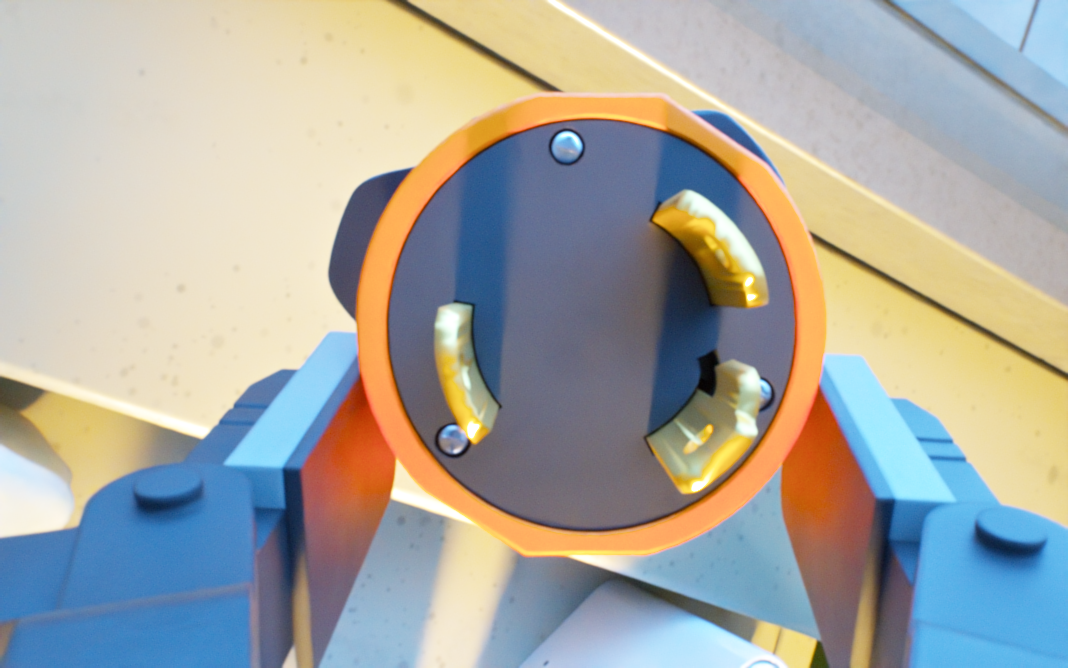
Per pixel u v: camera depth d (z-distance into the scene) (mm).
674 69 252
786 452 107
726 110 261
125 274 238
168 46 240
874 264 338
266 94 250
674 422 105
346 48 258
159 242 241
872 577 87
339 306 260
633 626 334
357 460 106
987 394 366
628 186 104
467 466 106
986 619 67
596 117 104
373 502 115
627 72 259
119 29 235
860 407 101
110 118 235
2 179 226
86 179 233
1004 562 74
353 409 103
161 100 240
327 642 98
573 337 105
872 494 85
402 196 103
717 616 393
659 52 250
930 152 292
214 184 246
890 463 90
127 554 71
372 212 159
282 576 87
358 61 260
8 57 226
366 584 330
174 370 243
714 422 91
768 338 106
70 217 232
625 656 323
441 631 342
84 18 232
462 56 272
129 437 297
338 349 111
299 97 254
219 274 247
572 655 341
